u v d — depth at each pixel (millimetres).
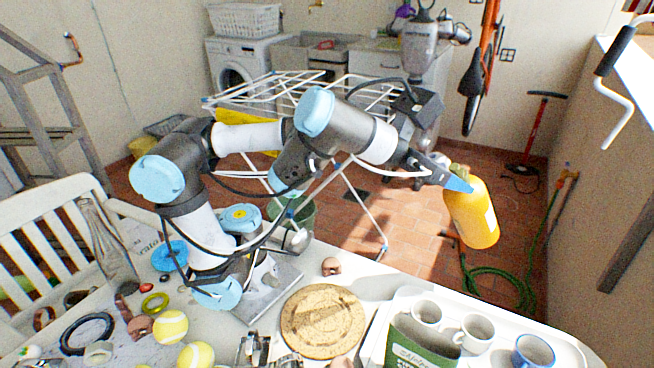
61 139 1543
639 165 1017
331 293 802
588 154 1595
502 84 2627
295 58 2749
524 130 2712
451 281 1770
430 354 524
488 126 2830
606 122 1460
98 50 2409
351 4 2878
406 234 2078
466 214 629
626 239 887
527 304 1629
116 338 718
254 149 582
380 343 697
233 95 1551
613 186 1174
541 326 736
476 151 2975
